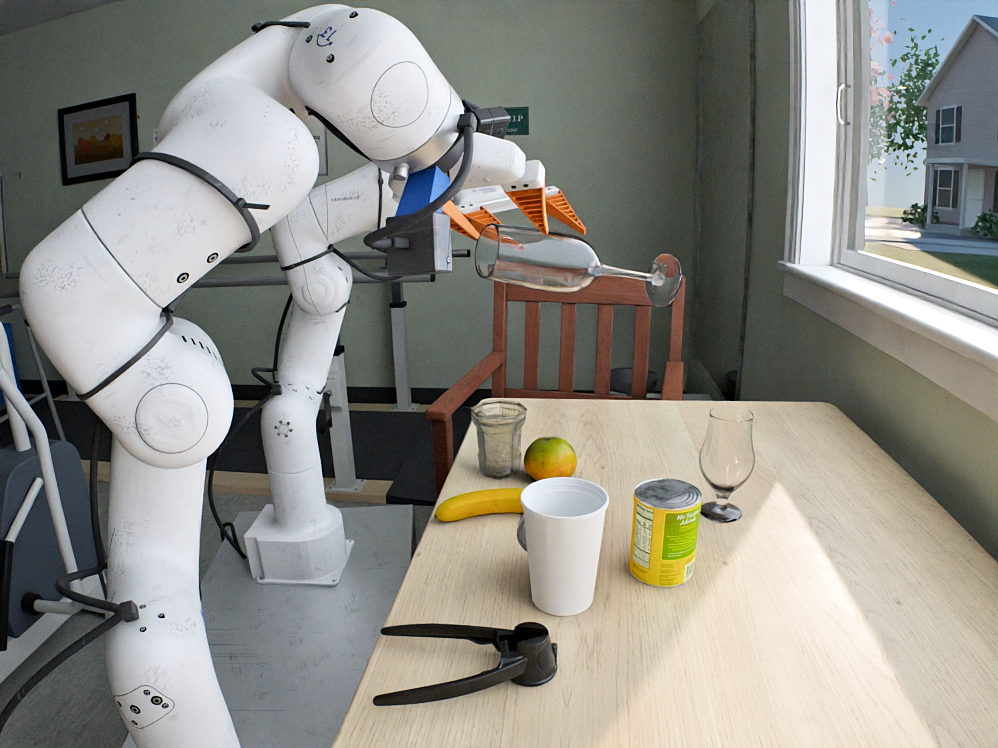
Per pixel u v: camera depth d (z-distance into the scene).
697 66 2.860
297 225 0.794
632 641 0.606
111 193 0.316
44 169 3.402
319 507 0.924
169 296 0.348
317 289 0.818
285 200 0.358
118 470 0.462
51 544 1.535
